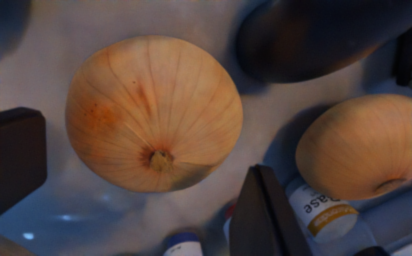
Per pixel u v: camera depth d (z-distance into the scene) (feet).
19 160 0.228
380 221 0.849
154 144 0.294
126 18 0.384
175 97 0.279
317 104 0.568
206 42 0.432
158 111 0.278
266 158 0.625
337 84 0.550
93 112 0.277
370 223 0.857
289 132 0.595
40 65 0.391
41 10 0.353
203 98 0.293
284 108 0.552
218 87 0.307
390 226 0.823
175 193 0.616
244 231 0.207
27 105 0.419
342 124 0.431
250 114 0.539
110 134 0.286
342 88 0.560
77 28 0.375
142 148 0.296
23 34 0.364
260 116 0.548
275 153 0.622
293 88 0.528
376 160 0.419
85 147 0.307
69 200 0.550
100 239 0.642
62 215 0.568
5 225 0.545
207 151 0.333
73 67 0.404
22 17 0.352
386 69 0.560
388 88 0.593
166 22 0.400
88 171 0.520
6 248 1.215
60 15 0.362
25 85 0.402
